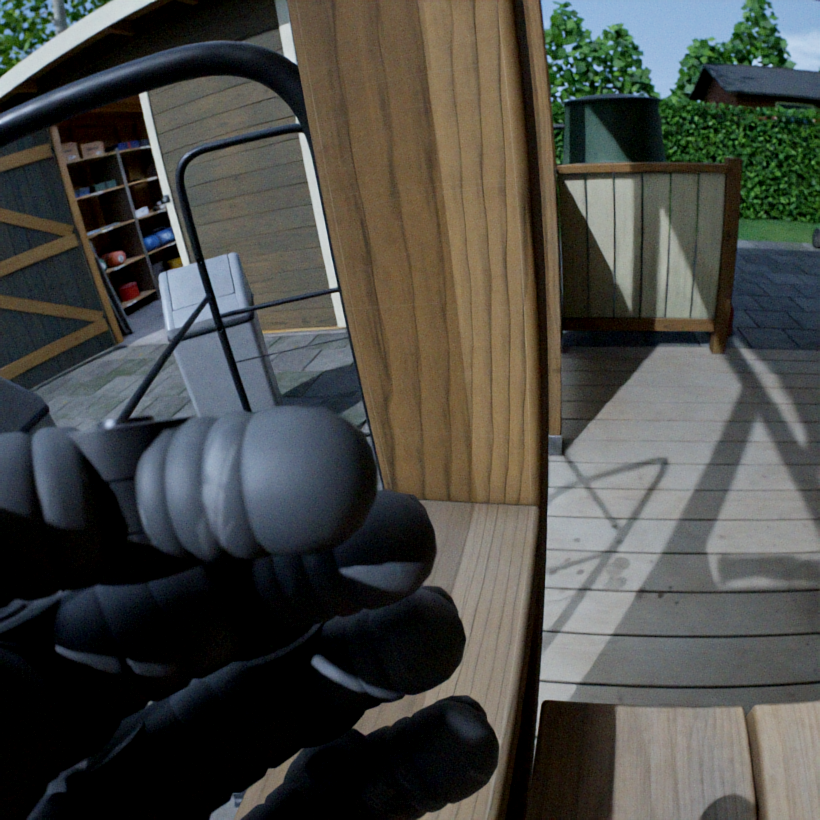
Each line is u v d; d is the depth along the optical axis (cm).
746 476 155.7
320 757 6.0
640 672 104.6
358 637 5.8
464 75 16.0
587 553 140.8
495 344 21.5
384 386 24.1
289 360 300.6
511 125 16.6
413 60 16.1
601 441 187.5
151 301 524.8
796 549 124.1
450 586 21.6
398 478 27.1
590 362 245.2
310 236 302.4
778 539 129.1
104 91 30.8
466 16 14.8
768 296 297.9
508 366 21.9
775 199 499.0
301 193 288.4
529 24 112.4
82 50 259.7
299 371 284.2
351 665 5.7
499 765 14.3
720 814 17.9
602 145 220.3
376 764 5.5
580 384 227.6
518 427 23.5
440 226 19.4
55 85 277.7
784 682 91.6
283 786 5.6
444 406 23.9
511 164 17.4
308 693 5.7
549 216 140.4
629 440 185.8
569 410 209.6
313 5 15.6
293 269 317.8
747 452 166.5
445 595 6.7
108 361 363.6
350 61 16.5
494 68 15.6
